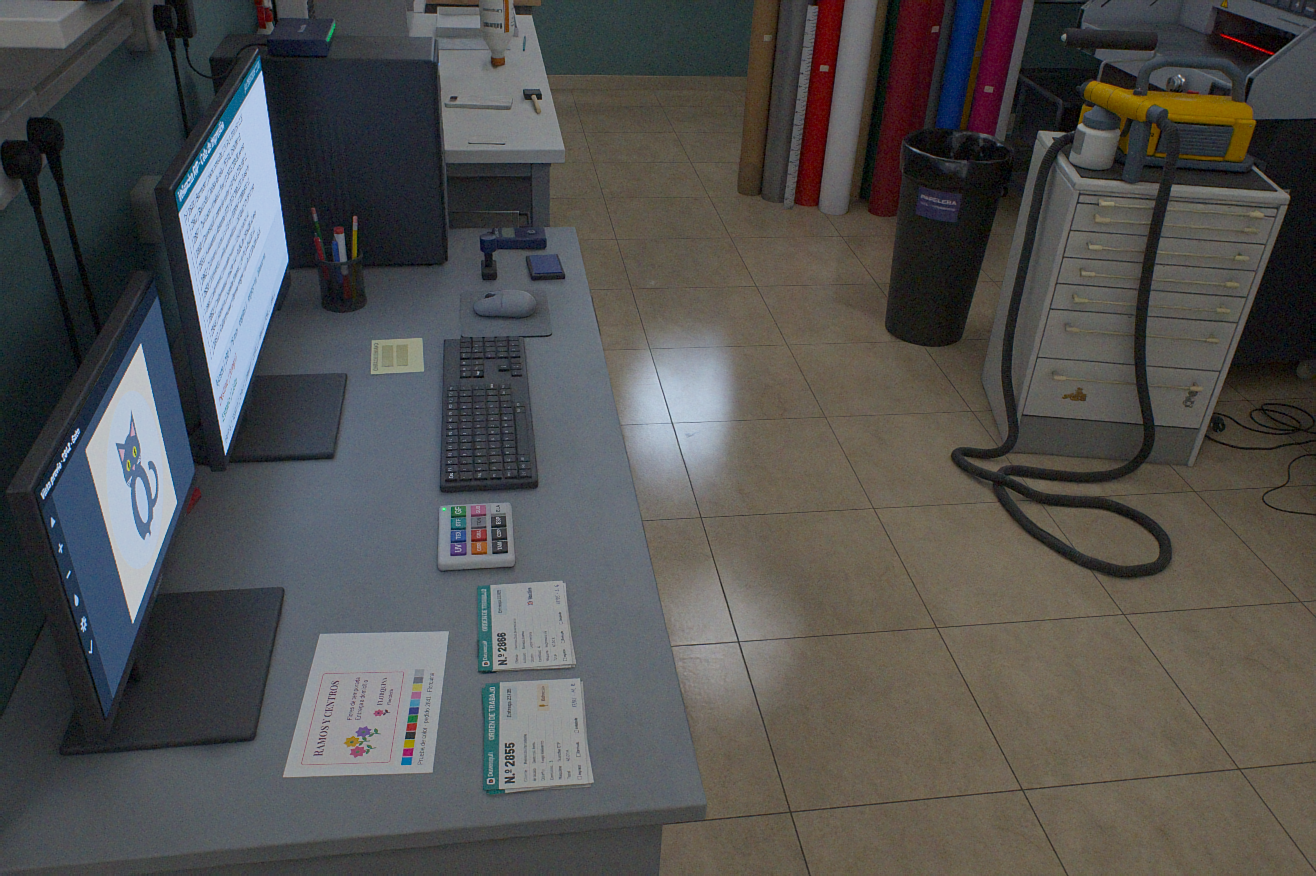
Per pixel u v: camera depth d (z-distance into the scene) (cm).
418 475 157.3
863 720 221.5
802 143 456.1
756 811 201.4
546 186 240.0
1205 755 218.0
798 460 300.9
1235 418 332.0
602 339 355.6
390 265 217.7
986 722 222.7
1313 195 310.0
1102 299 283.0
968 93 454.1
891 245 435.0
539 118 250.9
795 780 207.8
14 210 125.9
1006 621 249.0
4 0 71.0
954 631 245.3
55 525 90.1
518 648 128.2
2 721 115.7
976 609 252.0
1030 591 258.4
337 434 165.3
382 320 197.5
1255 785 212.2
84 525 96.5
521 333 195.0
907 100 435.9
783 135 453.9
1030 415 303.3
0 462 119.7
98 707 98.4
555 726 118.4
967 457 306.4
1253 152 306.4
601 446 166.0
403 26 296.3
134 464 110.8
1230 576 266.8
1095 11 355.3
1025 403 300.7
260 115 167.1
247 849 104.5
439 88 208.7
